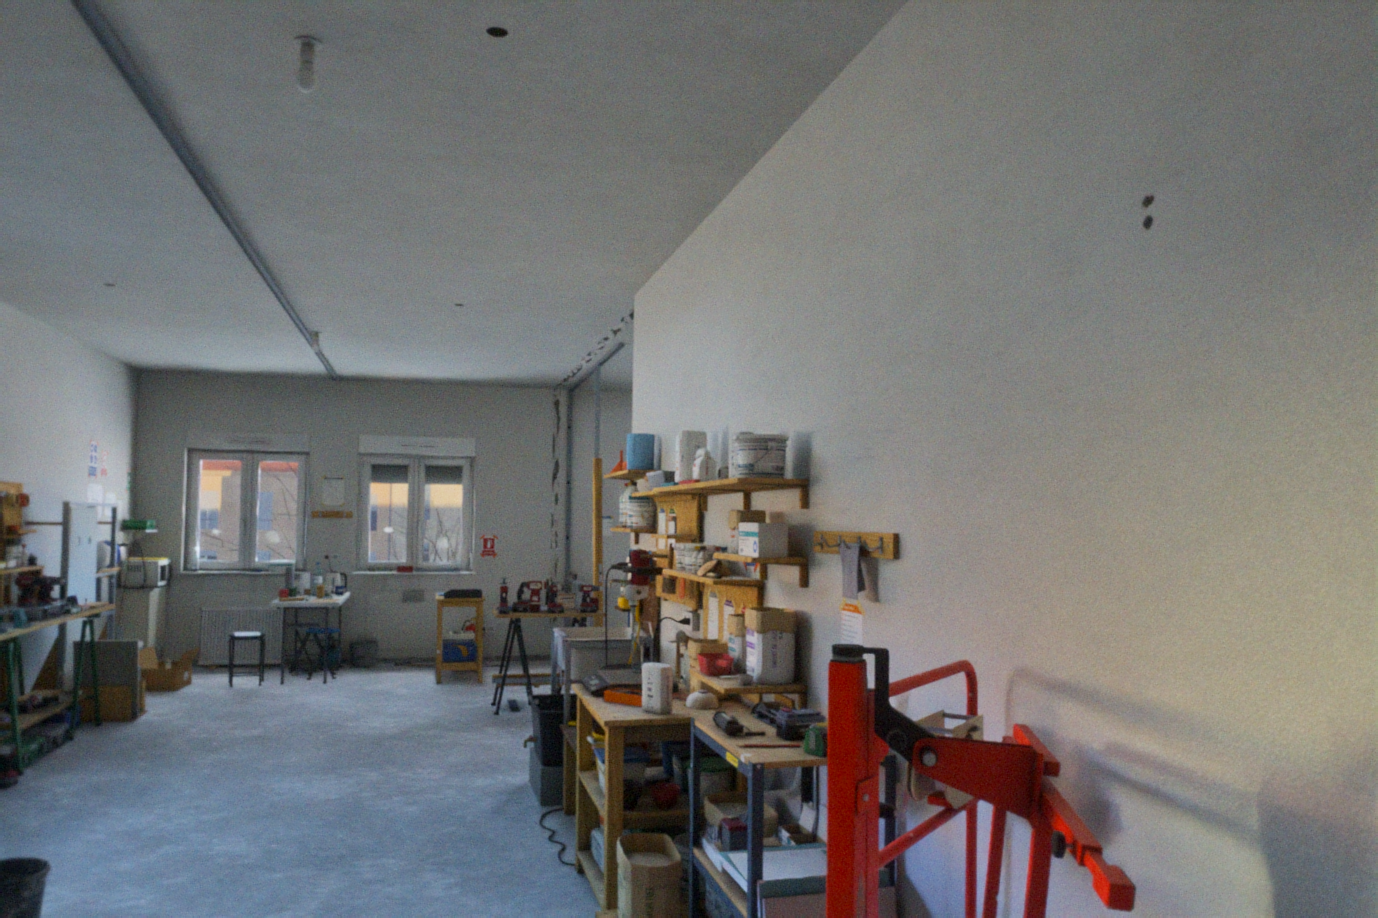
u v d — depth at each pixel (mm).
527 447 10540
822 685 3088
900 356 2627
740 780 3616
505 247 5100
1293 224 1406
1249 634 1469
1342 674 1310
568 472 10634
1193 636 1581
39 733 5941
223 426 9782
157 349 8301
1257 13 1471
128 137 3602
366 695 8226
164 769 5676
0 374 6437
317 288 6041
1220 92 1545
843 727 1598
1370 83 1283
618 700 3800
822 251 3178
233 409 9814
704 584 4396
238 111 3376
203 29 2792
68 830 4516
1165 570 1649
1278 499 1424
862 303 2870
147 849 4298
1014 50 2122
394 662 10081
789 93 3215
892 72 2706
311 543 9937
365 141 3656
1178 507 1623
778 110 3351
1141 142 1726
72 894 3748
